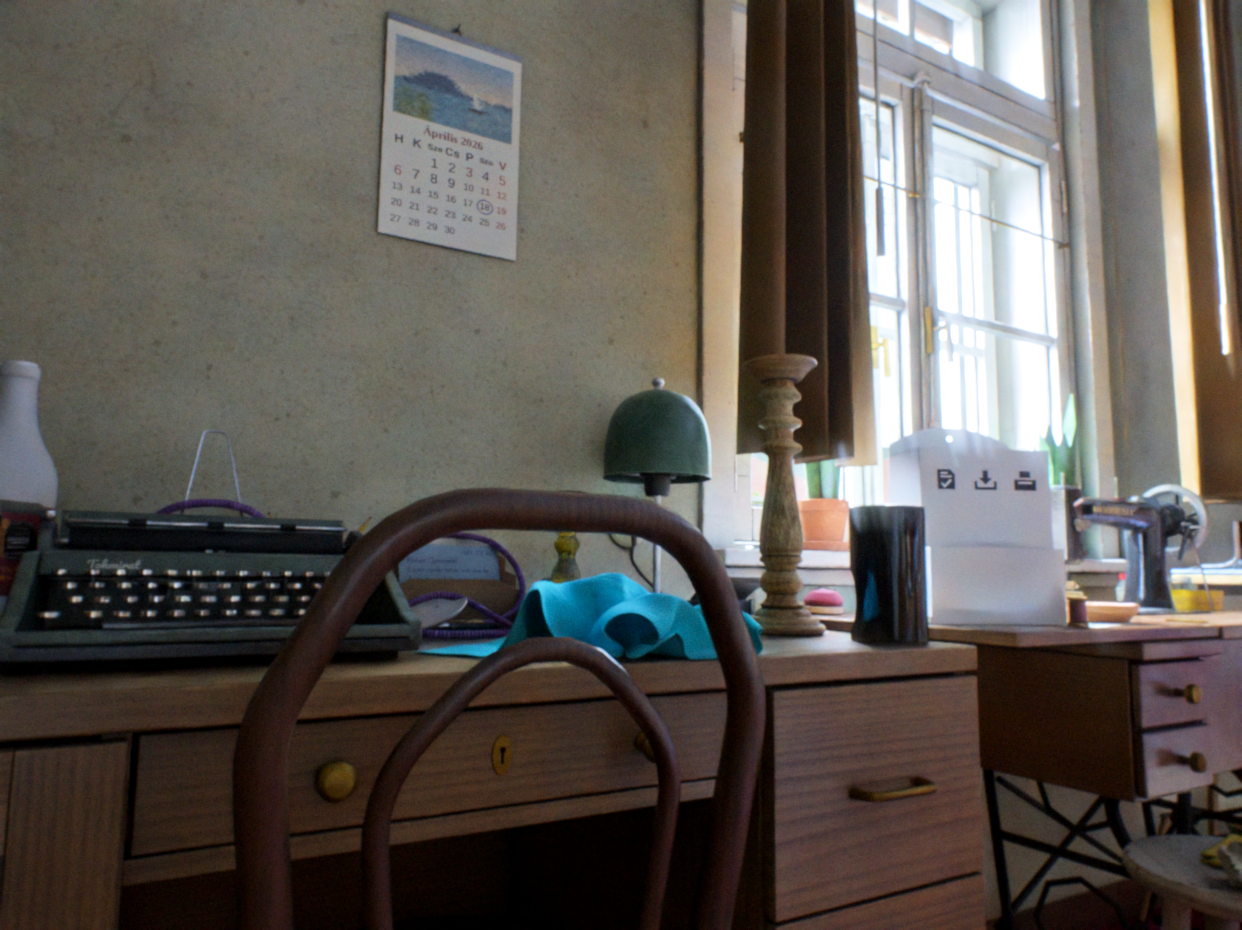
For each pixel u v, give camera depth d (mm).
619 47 1584
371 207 1316
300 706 523
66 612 791
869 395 1522
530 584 1392
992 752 1400
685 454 1304
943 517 1256
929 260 1993
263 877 515
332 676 625
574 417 1463
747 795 678
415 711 676
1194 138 2204
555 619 851
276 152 1251
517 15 1479
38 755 520
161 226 1164
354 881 1157
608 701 749
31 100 1100
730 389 1625
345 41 1319
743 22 1794
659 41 1634
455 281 1375
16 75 1094
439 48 1390
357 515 1261
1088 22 2406
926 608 981
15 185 1082
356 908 1155
